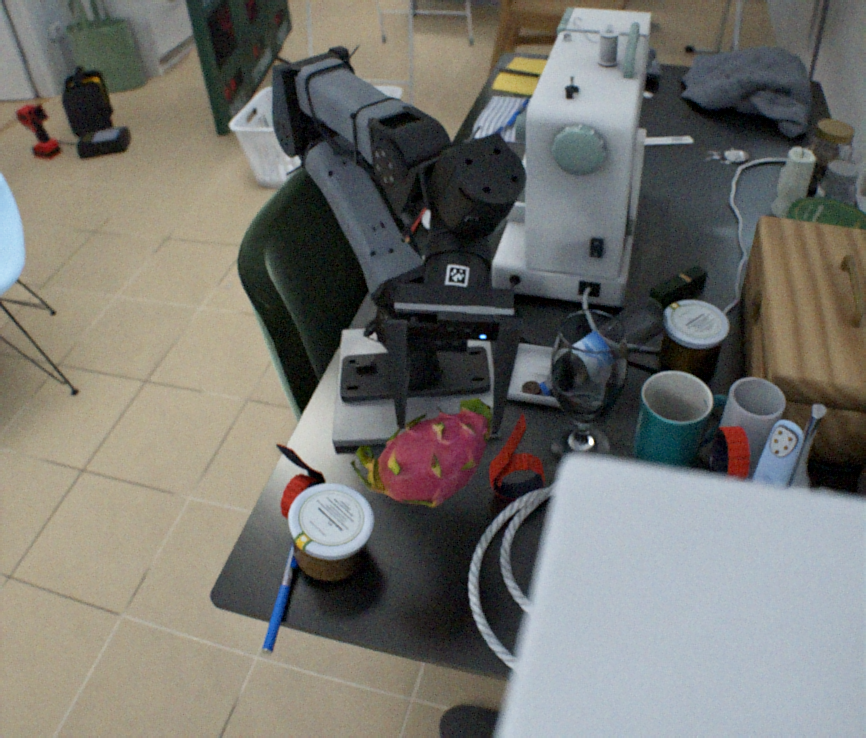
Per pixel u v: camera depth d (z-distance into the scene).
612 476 0.235
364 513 0.754
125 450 1.899
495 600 0.745
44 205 2.889
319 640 1.493
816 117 1.464
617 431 0.893
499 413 0.658
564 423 0.908
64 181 3.025
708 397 0.797
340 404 0.937
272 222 1.056
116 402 2.030
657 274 1.105
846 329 0.811
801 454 0.753
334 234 1.229
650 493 0.229
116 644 1.502
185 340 2.200
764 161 1.329
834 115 2.351
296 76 0.804
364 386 0.942
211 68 2.712
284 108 0.835
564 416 0.916
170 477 1.825
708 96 1.477
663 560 0.212
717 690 0.183
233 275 2.419
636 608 0.202
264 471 1.823
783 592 0.201
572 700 0.185
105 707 1.400
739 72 1.528
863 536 0.211
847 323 0.818
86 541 1.697
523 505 0.811
